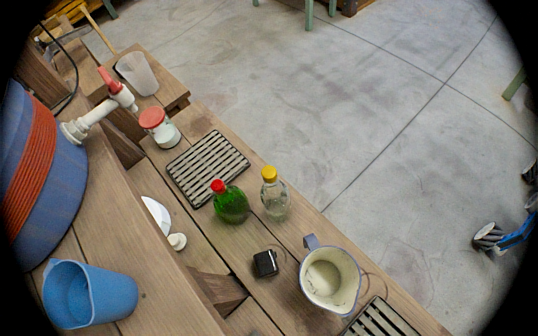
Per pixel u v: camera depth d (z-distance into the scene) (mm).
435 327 480
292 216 648
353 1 1594
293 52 1566
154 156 797
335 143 1200
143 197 669
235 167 716
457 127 1163
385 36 1557
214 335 268
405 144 1153
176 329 274
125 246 332
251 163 741
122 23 2093
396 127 1204
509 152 1060
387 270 901
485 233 823
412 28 1578
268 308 549
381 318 491
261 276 527
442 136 1149
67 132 367
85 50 800
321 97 1353
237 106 1393
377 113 1259
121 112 791
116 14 2145
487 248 818
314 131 1249
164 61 1690
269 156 1208
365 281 552
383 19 1655
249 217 660
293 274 579
